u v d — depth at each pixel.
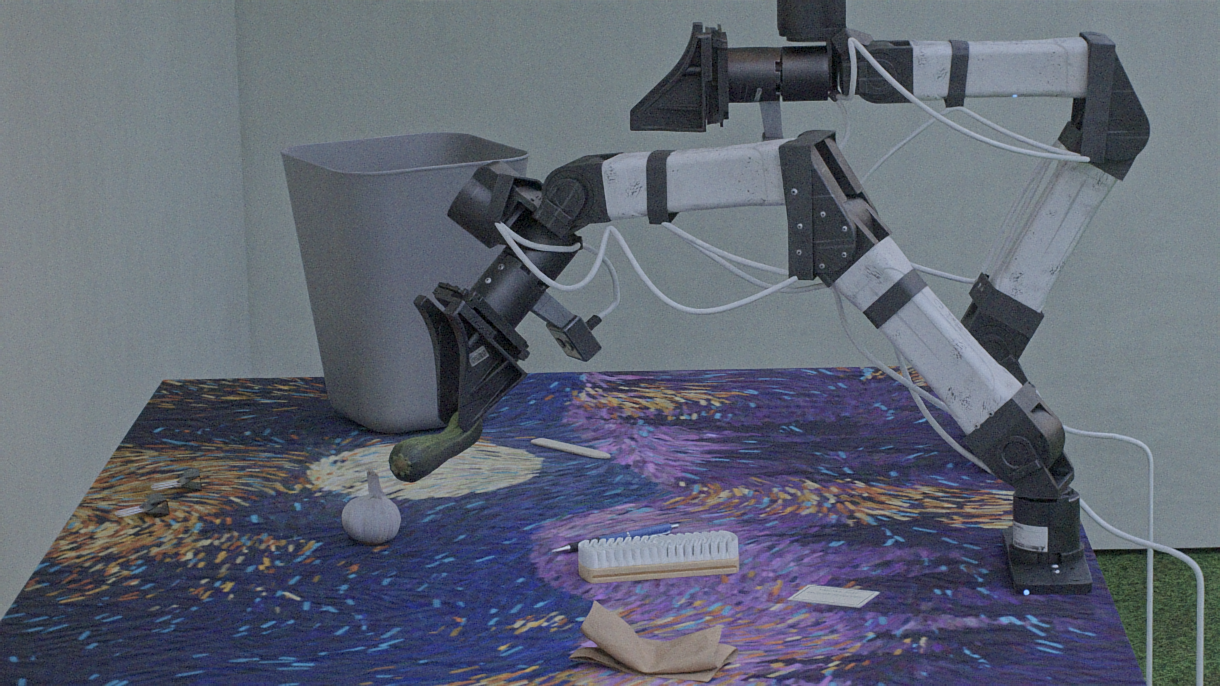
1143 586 6.577
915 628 3.175
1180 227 6.651
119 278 5.208
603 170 3.391
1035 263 3.744
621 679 3.048
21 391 4.437
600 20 6.584
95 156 5.020
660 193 3.384
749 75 3.698
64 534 3.558
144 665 3.119
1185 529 6.771
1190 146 6.619
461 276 3.897
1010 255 3.756
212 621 3.247
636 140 6.630
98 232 5.033
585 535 3.509
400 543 3.496
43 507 4.570
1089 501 6.762
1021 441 3.306
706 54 3.668
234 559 3.452
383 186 3.823
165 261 5.663
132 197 5.343
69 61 4.826
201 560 3.452
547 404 4.070
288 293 6.698
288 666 3.107
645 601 3.279
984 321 3.748
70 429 4.778
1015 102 6.606
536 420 3.994
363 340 3.889
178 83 5.845
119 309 5.203
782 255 6.671
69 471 4.764
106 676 3.090
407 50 6.600
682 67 3.683
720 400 4.070
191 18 6.012
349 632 3.203
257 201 6.662
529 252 3.433
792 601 3.268
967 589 3.293
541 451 3.851
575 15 6.583
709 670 3.052
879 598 3.271
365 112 6.625
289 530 3.554
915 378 4.158
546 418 4.002
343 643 3.170
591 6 6.579
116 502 3.678
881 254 3.327
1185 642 6.230
